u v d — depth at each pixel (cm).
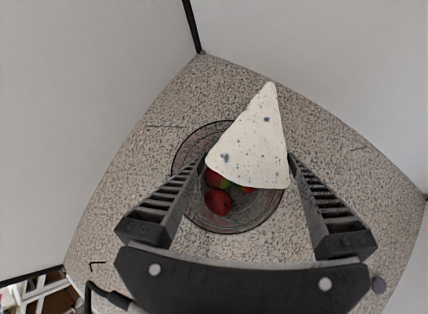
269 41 40.0
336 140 45.9
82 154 41.6
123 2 25.3
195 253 43.6
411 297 18.4
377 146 41.5
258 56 48.5
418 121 21.6
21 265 26.1
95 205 52.1
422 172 28.7
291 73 46.2
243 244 42.6
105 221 49.9
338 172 43.3
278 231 42.1
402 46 14.5
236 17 37.9
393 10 11.2
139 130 57.0
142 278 5.4
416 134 24.2
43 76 20.6
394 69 19.5
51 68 21.4
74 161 39.7
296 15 27.2
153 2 31.6
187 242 44.8
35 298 46.2
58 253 43.6
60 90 26.2
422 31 9.6
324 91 42.8
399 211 34.3
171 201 10.9
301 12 25.6
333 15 21.1
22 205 25.5
